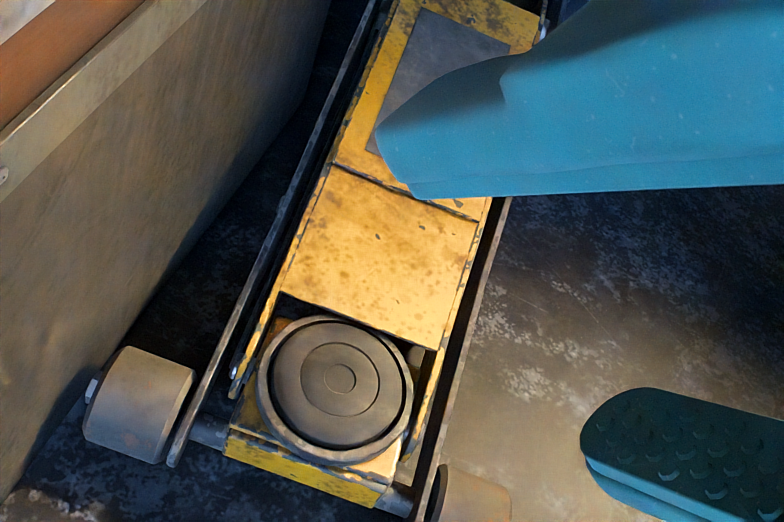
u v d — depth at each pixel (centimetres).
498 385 69.6
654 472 11.4
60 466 54.7
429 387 57.3
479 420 67.0
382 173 62.1
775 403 78.5
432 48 68.4
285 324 58.3
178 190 55.5
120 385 52.0
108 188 43.2
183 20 41.3
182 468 57.2
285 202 61.9
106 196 43.5
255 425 53.2
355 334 57.1
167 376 53.5
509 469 65.3
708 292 84.5
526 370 71.4
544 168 7.8
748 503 10.0
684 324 80.8
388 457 54.9
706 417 11.7
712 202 93.4
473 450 65.2
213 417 55.3
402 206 61.9
